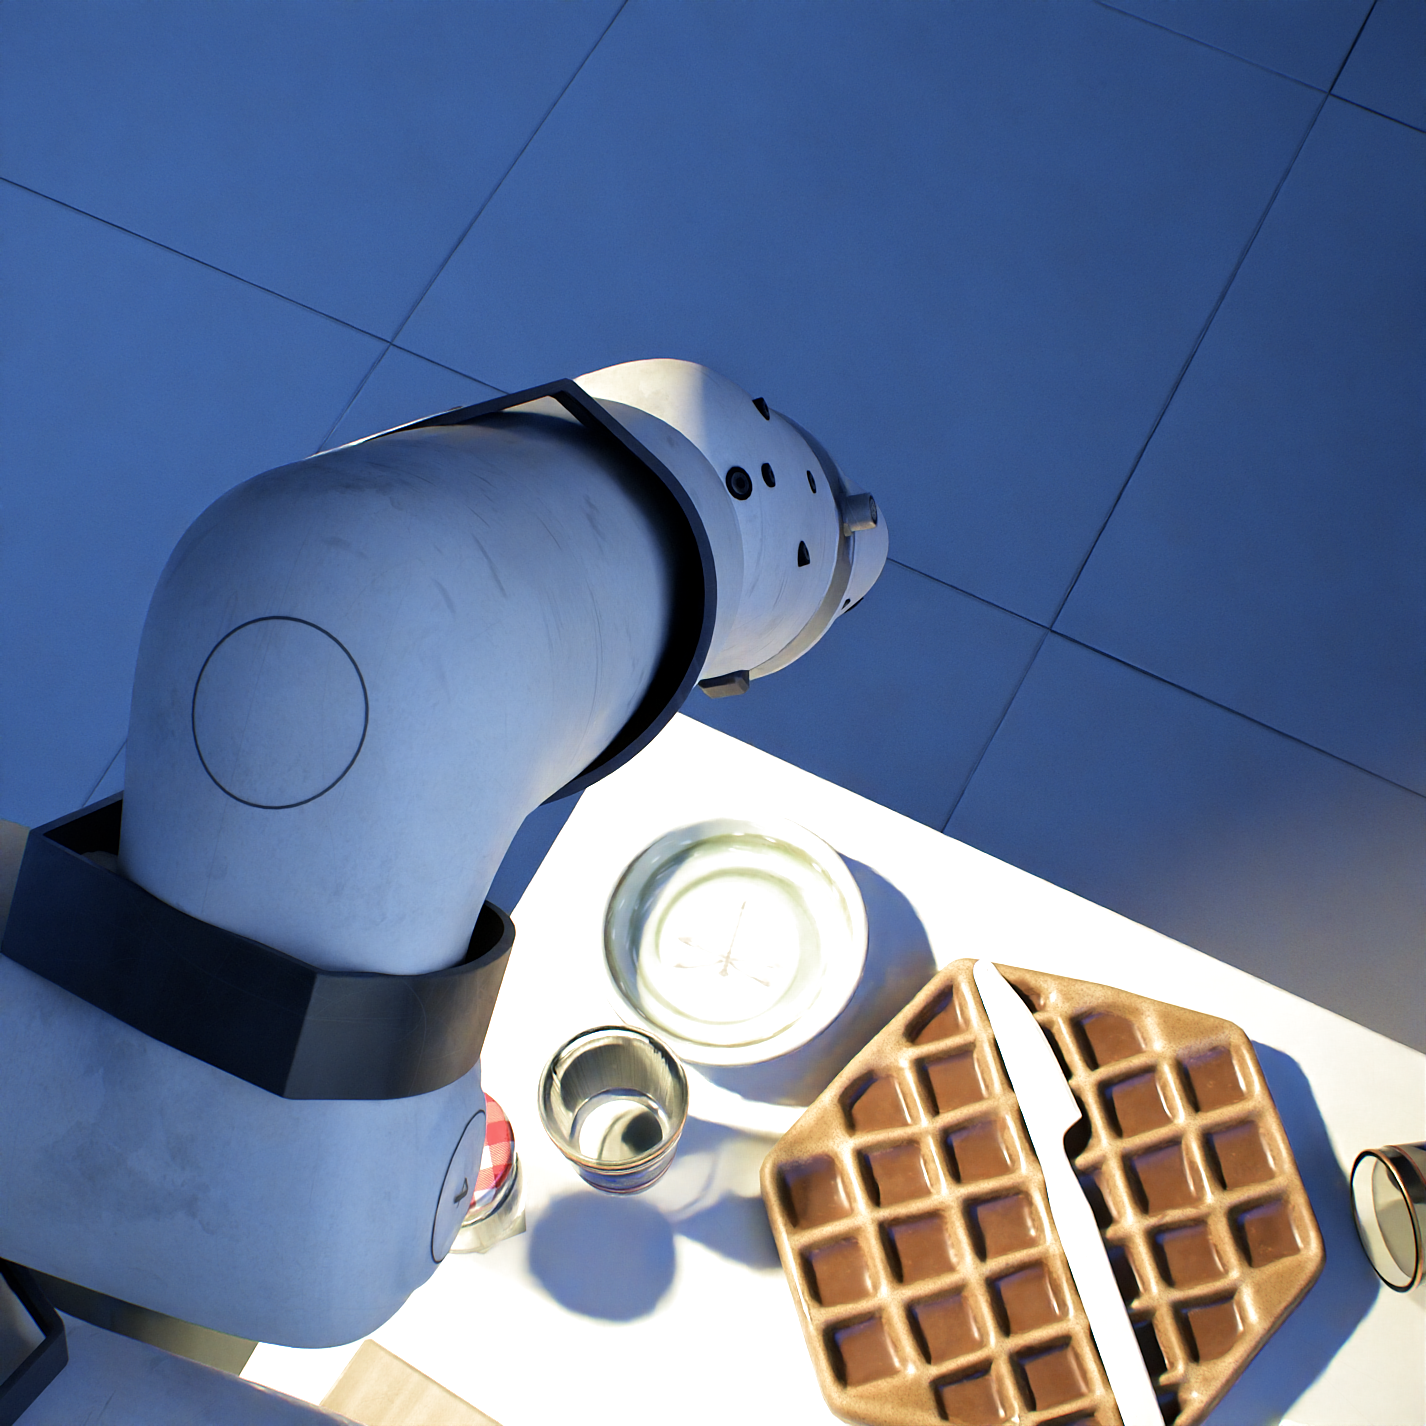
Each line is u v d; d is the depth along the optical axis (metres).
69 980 0.520
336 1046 0.506
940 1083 1.018
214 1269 0.521
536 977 1.054
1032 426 2.014
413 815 0.504
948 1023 1.028
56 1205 0.524
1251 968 1.835
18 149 2.151
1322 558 1.962
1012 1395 0.964
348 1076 0.510
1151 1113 1.011
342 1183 0.515
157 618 0.519
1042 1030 1.023
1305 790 1.887
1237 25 2.165
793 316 2.060
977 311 2.057
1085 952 1.051
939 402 2.025
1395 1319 0.987
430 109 2.152
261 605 0.503
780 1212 0.995
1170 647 1.936
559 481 0.576
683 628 0.620
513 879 1.879
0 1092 0.521
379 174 2.127
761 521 0.718
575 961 1.056
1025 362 2.037
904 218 2.094
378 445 0.549
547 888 1.069
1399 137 2.115
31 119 2.164
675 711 0.600
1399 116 2.124
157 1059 0.513
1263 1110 1.003
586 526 0.570
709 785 1.085
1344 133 2.118
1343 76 2.141
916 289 2.067
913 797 1.895
